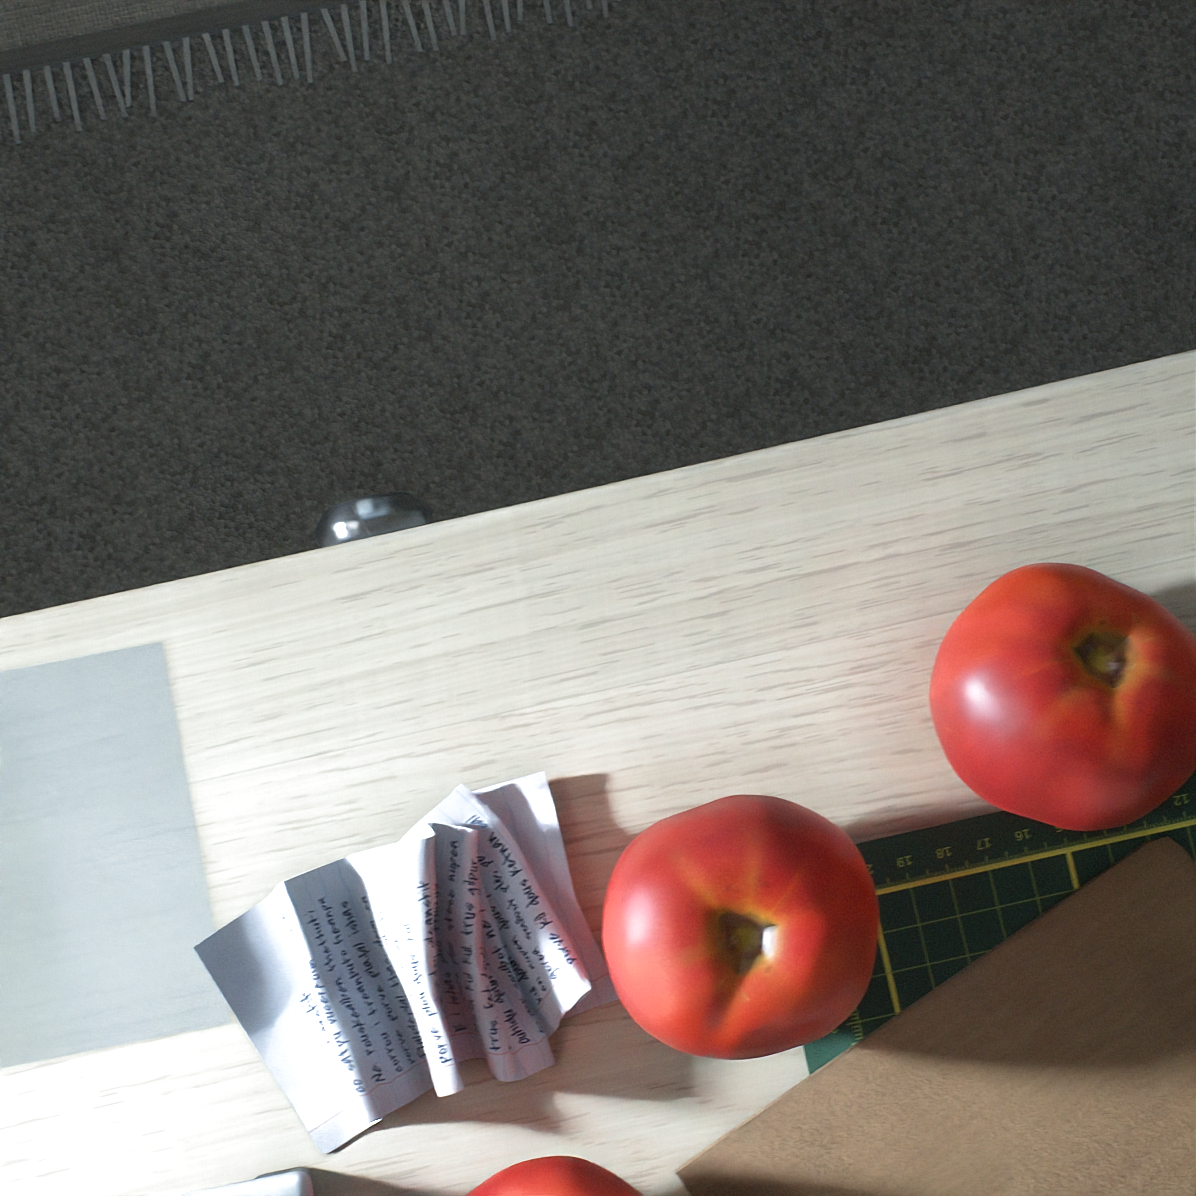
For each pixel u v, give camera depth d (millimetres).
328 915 553
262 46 1355
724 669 565
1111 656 518
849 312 1354
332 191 1353
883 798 564
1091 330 1355
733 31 1359
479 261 1353
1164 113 1360
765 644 565
